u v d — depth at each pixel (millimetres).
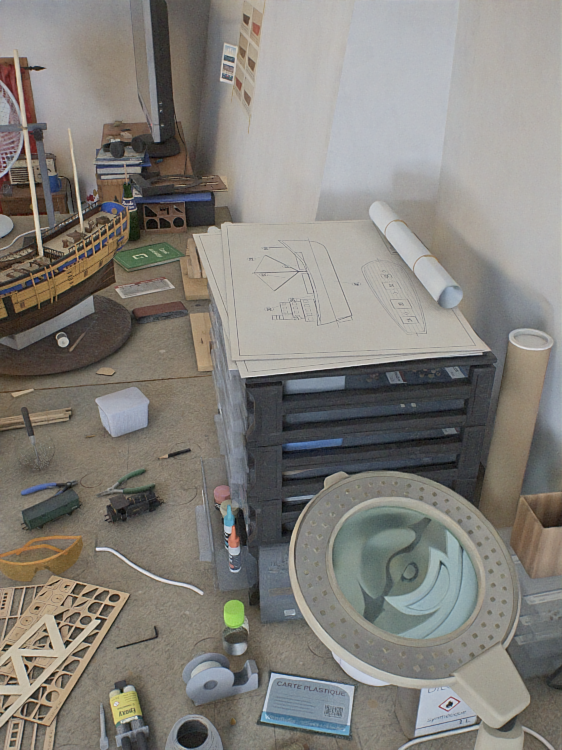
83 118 4499
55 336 2044
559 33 1236
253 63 2766
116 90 4451
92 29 4267
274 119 2344
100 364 1987
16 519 1480
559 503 1200
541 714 1127
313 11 1919
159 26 3256
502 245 1503
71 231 2134
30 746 1078
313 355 1101
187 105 4560
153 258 2559
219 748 1056
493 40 1470
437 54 1659
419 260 1301
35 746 1078
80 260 2016
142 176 2882
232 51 3192
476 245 1626
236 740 1088
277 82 2325
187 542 1429
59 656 1199
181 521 1478
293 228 1544
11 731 1094
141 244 2703
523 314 1439
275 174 2290
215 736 1057
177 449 1676
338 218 1815
